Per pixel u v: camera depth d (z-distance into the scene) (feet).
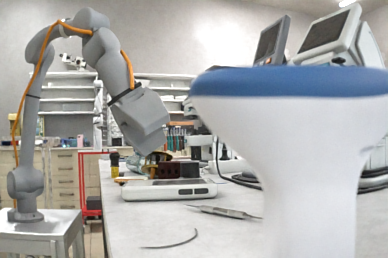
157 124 1.876
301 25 17.886
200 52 15.452
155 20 14.704
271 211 0.432
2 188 10.208
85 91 13.405
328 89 0.393
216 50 15.767
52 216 2.757
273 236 0.421
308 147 0.400
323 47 1.850
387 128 0.428
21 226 2.289
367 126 0.405
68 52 13.195
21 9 12.382
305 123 0.395
